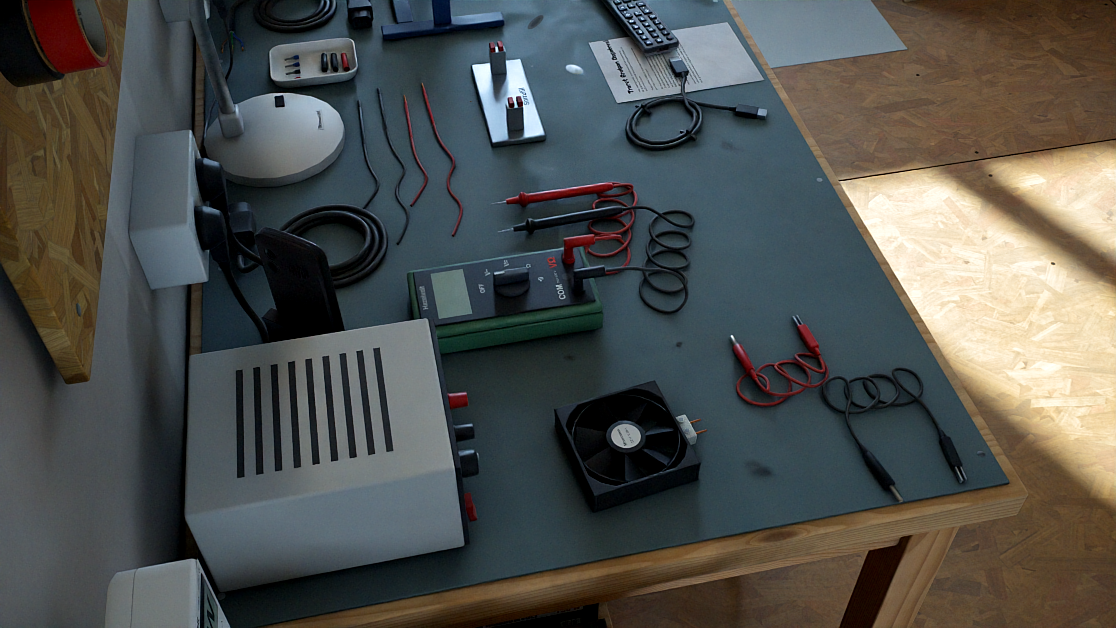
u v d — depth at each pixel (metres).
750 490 0.880
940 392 0.948
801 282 1.041
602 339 0.993
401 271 1.056
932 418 0.923
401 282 1.046
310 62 1.294
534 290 0.986
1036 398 1.957
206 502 0.745
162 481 0.840
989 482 0.884
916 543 0.948
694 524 0.859
